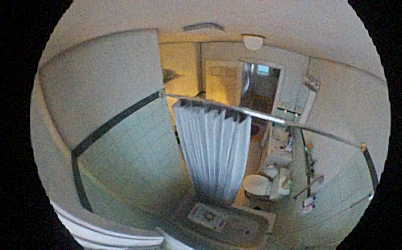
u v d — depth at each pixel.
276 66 1.733
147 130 0.721
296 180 1.103
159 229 0.415
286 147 1.645
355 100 0.322
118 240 0.106
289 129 2.138
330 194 0.365
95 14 0.079
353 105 0.351
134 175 0.649
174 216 1.189
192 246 0.463
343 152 0.411
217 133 0.615
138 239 0.190
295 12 0.174
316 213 0.391
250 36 0.857
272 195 1.300
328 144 0.675
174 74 1.821
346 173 0.291
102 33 0.225
